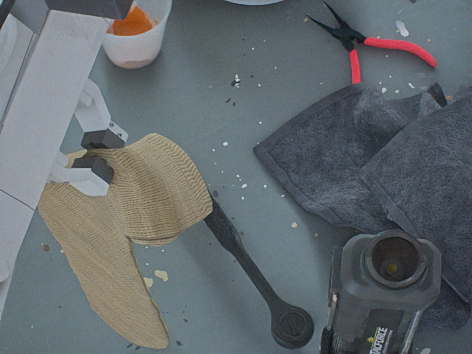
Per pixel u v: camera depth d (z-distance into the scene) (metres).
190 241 1.109
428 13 1.213
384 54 1.193
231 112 1.165
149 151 0.757
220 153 1.147
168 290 1.089
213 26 1.205
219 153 1.147
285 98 1.172
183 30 1.203
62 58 0.670
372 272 0.724
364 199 1.111
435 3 1.218
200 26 1.205
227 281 1.093
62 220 0.798
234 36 1.200
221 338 1.071
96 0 0.519
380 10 1.214
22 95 0.649
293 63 1.188
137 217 0.711
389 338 0.801
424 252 0.731
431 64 1.182
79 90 0.679
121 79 1.180
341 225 1.097
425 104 1.127
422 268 0.725
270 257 1.103
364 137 1.148
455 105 1.107
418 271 0.724
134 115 1.163
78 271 0.862
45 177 0.658
